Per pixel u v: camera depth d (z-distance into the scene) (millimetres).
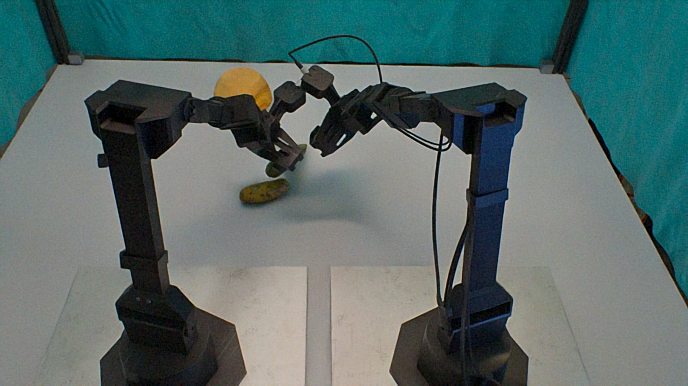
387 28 1483
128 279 994
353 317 958
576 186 1231
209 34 1477
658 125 1141
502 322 816
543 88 1498
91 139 1274
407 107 827
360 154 1276
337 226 1119
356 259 1062
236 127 913
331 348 916
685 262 1036
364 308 972
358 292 995
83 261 1032
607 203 1197
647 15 1171
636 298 1025
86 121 1319
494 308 813
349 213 1145
